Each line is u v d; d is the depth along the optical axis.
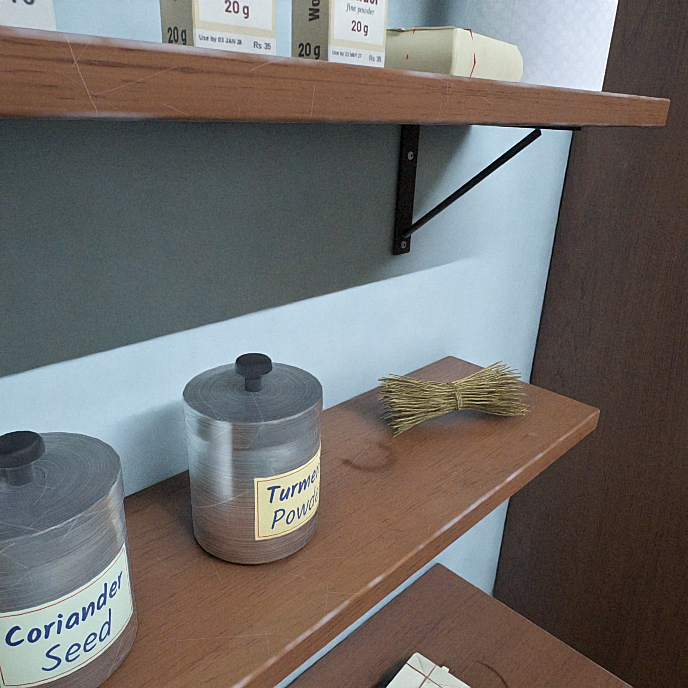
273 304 0.526
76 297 0.398
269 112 0.227
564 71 0.471
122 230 0.407
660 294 0.803
